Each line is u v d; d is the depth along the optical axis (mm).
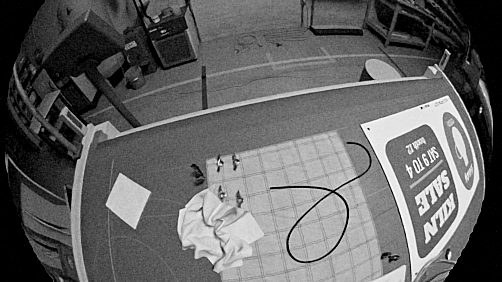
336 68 1762
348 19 2222
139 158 424
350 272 241
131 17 1660
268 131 430
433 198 266
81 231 338
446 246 165
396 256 216
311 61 1846
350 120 423
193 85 1803
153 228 327
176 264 284
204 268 280
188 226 291
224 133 439
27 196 551
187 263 286
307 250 283
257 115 458
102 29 346
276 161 387
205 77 1849
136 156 429
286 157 389
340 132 409
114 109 1797
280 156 392
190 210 308
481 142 658
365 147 375
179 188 374
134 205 352
